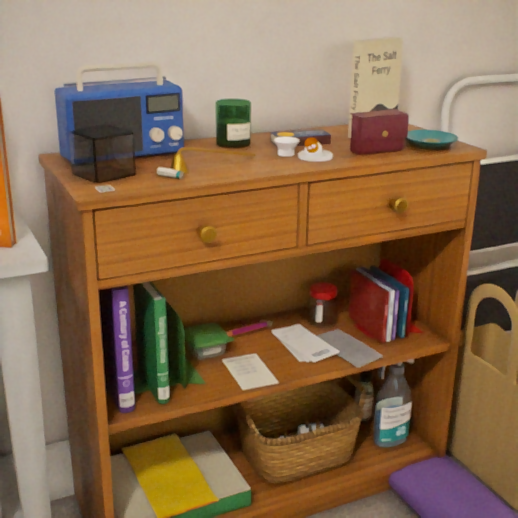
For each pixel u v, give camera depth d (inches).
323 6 65.02
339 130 66.71
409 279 66.83
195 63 61.91
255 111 65.64
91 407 55.91
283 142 59.50
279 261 70.78
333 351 65.34
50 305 63.66
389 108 65.35
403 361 69.99
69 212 52.30
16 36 55.47
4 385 46.98
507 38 74.52
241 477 65.52
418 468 70.29
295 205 55.56
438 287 68.03
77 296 54.29
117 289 53.21
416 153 59.87
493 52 74.37
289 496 65.87
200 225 52.80
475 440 72.69
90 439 58.28
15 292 44.43
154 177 52.90
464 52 72.90
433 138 63.32
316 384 73.76
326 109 68.56
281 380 61.42
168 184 51.45
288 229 56.00
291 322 70.73
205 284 68.22
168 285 66.65
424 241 68.85
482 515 64.81
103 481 56.59
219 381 61.15
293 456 66.32
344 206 57.45
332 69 67.45
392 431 71.65
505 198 78.54
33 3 55.20
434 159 59.18
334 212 57.24
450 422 75.82
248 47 63.39
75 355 58.61
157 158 57.44
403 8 68.42
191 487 63.97
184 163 53.87
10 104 56.89
